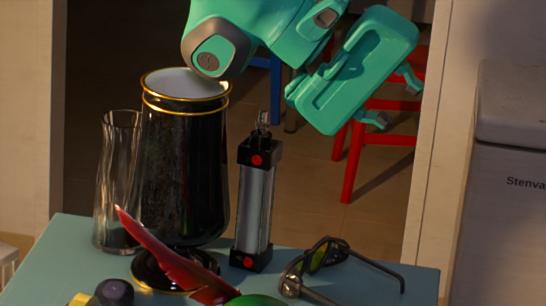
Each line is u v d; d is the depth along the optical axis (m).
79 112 4.737
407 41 1.714
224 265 1.988
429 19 5.833
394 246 4.015
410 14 5.837
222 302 1.694
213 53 1.759
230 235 3.994
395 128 4.839
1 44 3.471
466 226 2.925
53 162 3.615
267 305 1.636
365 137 4.179
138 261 1.949
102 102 4.836
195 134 1.808
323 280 1.971
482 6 3.235
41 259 1.958
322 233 4.054
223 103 1.824
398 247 4.012
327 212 4.184
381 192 4.346
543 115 2.852
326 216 4.160
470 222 2.916
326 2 1.707
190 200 1.838
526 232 2.903
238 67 1.776
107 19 5.657
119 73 5.106
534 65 3.273
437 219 3.474
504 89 2.974
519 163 2.843
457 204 3.449
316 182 4.375
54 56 3.483
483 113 2.834
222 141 1.845
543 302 2.962
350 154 4.190
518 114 2.845
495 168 2.856
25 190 3.629
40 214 3.645
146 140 1.833
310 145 4.640
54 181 3.651
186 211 1.841
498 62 3.132
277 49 1.744
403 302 1.932
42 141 3.557
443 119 3.364
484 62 3.126
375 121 1.806
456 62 3.301
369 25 1.708
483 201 2.890
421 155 3.406
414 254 3.518
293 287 1.879
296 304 1.902
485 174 2.865
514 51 3.267
